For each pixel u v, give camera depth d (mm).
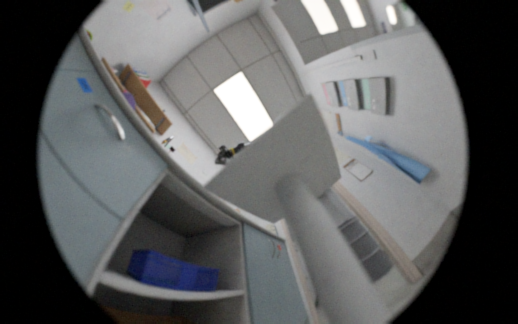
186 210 461
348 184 940
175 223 523
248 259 376
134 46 437
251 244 473
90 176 88
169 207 441
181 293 119
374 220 531
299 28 1086
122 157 175
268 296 273
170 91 1384
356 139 1037
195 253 489
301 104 234
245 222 565
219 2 397
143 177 216
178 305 216
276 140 274
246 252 401
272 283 358
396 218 405
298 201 244
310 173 352
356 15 753
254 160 294
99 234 64
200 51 1167
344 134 1281
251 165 301
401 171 493
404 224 328
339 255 111
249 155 285
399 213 406
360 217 665
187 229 567
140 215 441
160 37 570
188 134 1516
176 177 354
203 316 170
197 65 1275
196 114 1670
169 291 107
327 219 183
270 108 1800
